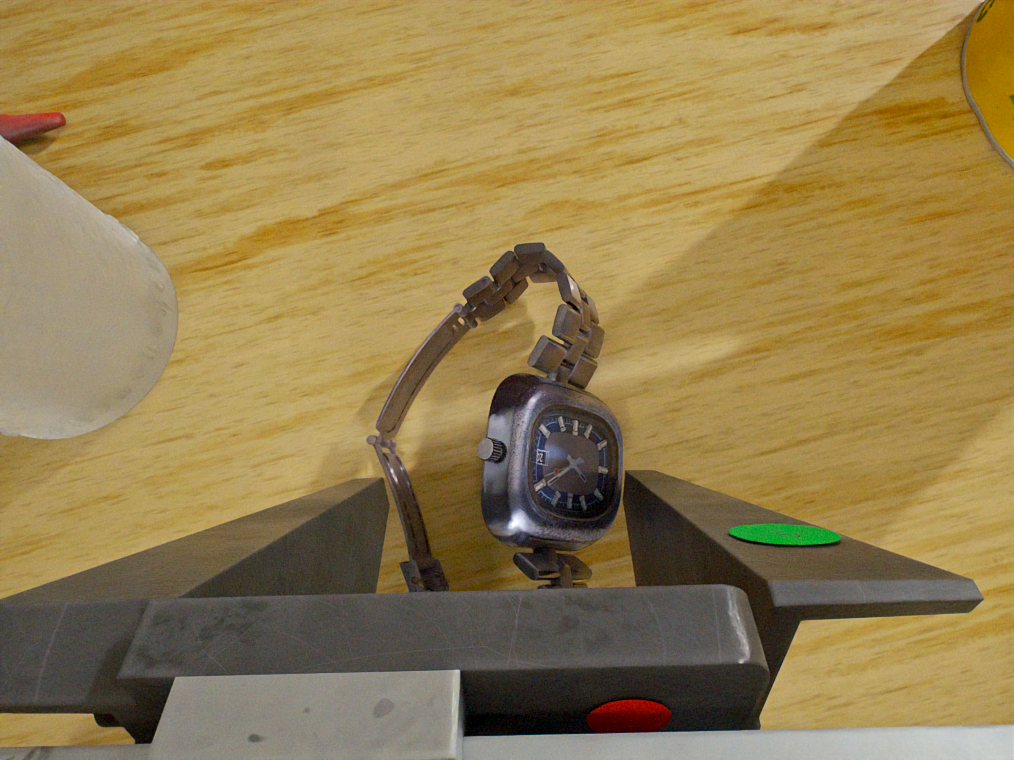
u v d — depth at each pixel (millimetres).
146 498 174
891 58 194
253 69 199
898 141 189
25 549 172
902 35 195
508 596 61
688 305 180
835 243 183
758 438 173
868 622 163
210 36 201
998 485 169
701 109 192
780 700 160
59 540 172
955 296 179
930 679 160
